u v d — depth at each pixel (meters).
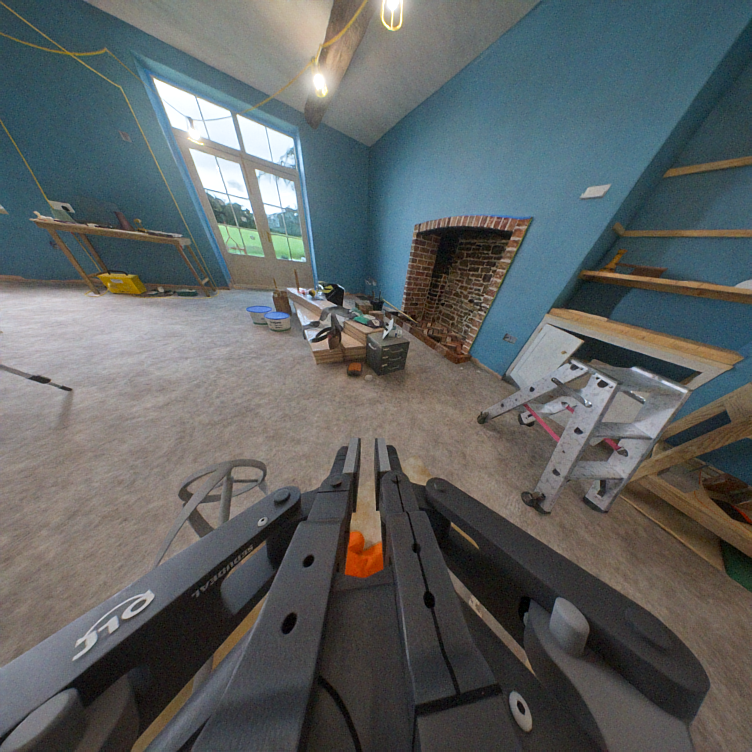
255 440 1.048
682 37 0.883
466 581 0.055
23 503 0.698
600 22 1.061
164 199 2.557
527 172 1.487
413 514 0.050
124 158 2.251
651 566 0.828
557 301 1.544
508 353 1.942
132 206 2.467
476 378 2.043
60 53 1.794
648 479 0.956
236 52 1.958
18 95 1.810
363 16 1.372
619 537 0.909
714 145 1.033
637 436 0.791
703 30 0.842
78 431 0.945
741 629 0.703
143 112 2.148
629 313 1.418
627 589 0.751
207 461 0.918
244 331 2.155
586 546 0.856
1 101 1.791
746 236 1.006
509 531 0.051
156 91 2.259
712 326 1.151
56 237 2.047
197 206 2.818
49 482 0.760
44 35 1.613
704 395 1.036
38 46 1.731
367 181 3.542
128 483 0.797
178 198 2.608
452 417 1.454
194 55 2.082
